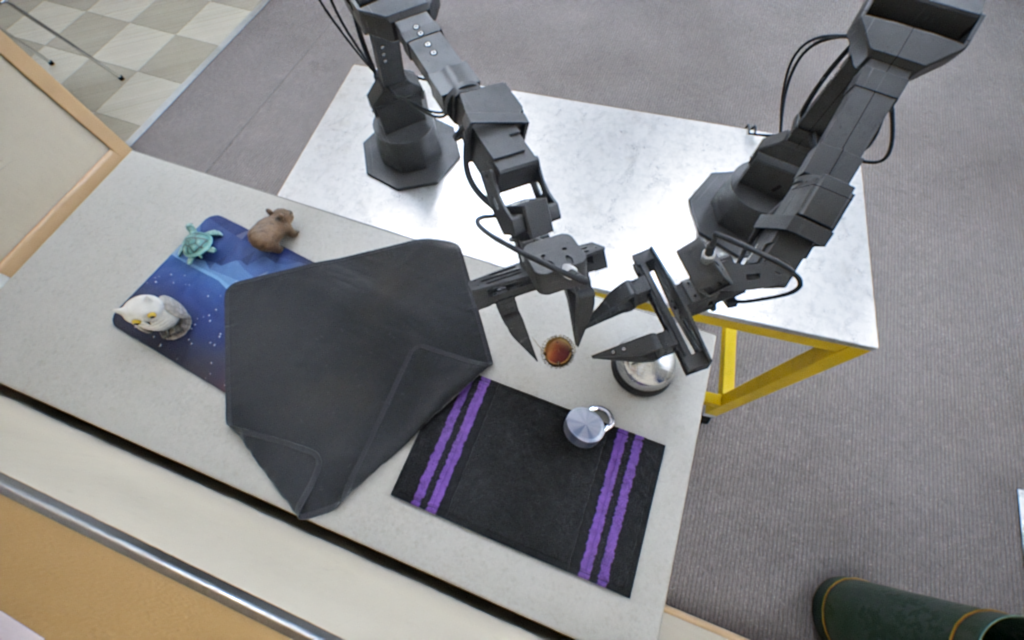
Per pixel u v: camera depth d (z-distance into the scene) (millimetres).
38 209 1675
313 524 575
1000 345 1501
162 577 252
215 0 2367
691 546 1264
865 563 1241
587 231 835
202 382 578
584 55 2142
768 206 753
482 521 501
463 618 437
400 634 338
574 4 2308
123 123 1997
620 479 518
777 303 767
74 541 253
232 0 2365
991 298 1574
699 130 937
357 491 520
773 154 698
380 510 511
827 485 1326
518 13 2283
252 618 246
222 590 253
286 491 514
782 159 696
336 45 2199
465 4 2321
